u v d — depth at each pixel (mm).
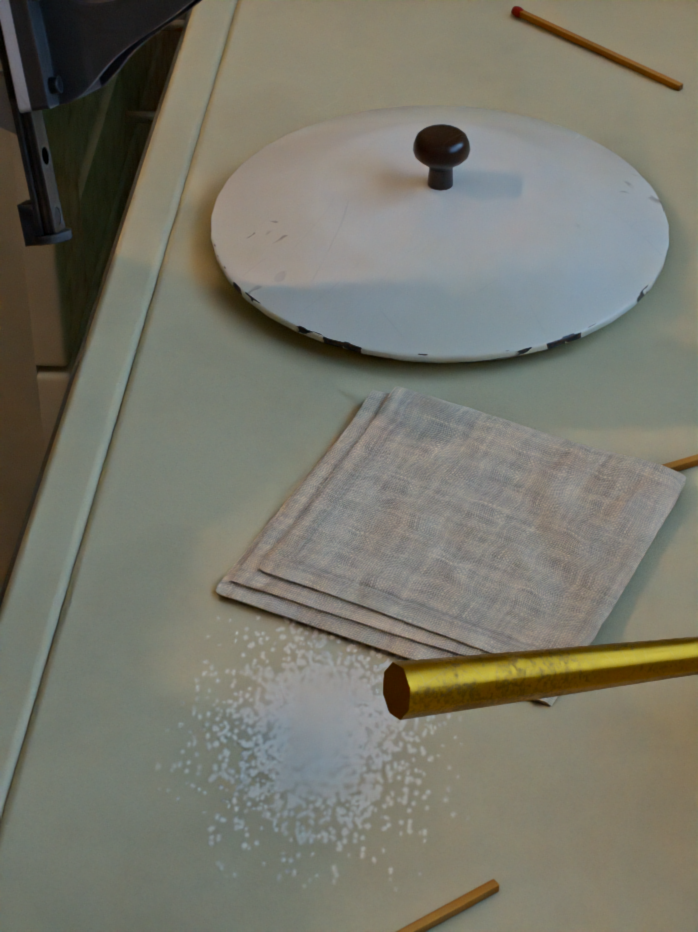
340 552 728
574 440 781
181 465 770
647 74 979
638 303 846
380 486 754
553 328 814
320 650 698
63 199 1577
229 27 1020
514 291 821
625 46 1002
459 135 848
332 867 630
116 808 647
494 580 717
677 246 876
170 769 659
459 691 527
